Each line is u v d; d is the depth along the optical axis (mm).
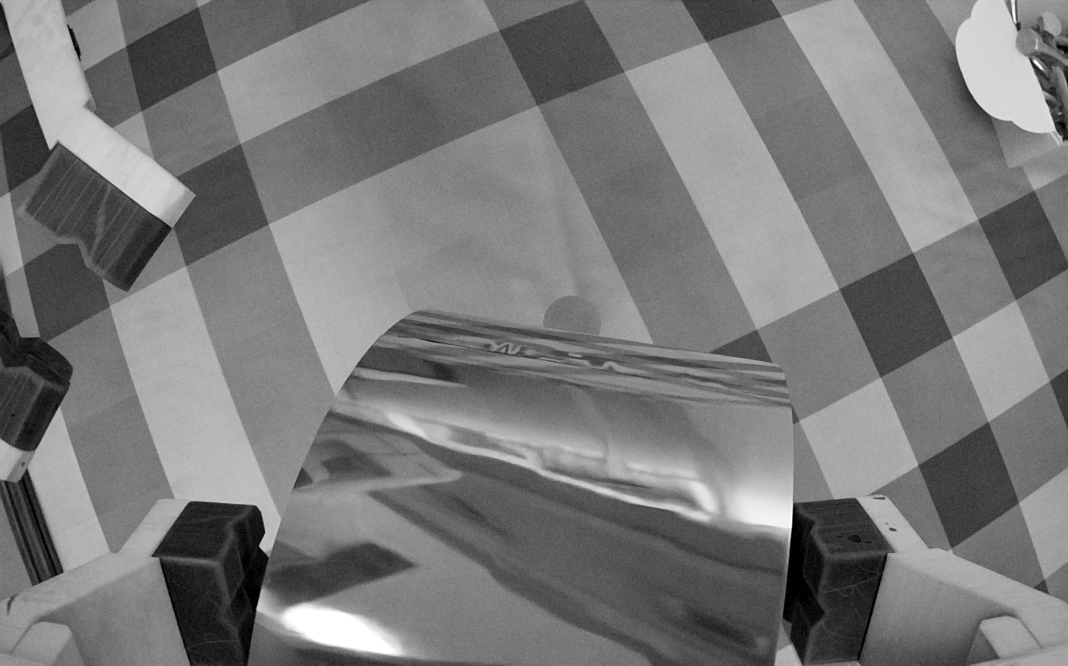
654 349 132
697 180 493
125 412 461
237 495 456
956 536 464
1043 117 414
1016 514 467
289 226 482
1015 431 475
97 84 494
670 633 88
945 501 467
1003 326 485
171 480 456
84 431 458
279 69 498
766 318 481
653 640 87
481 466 101
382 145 491
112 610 79
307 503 98
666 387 115
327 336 472
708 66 505
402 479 100
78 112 75
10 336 84
